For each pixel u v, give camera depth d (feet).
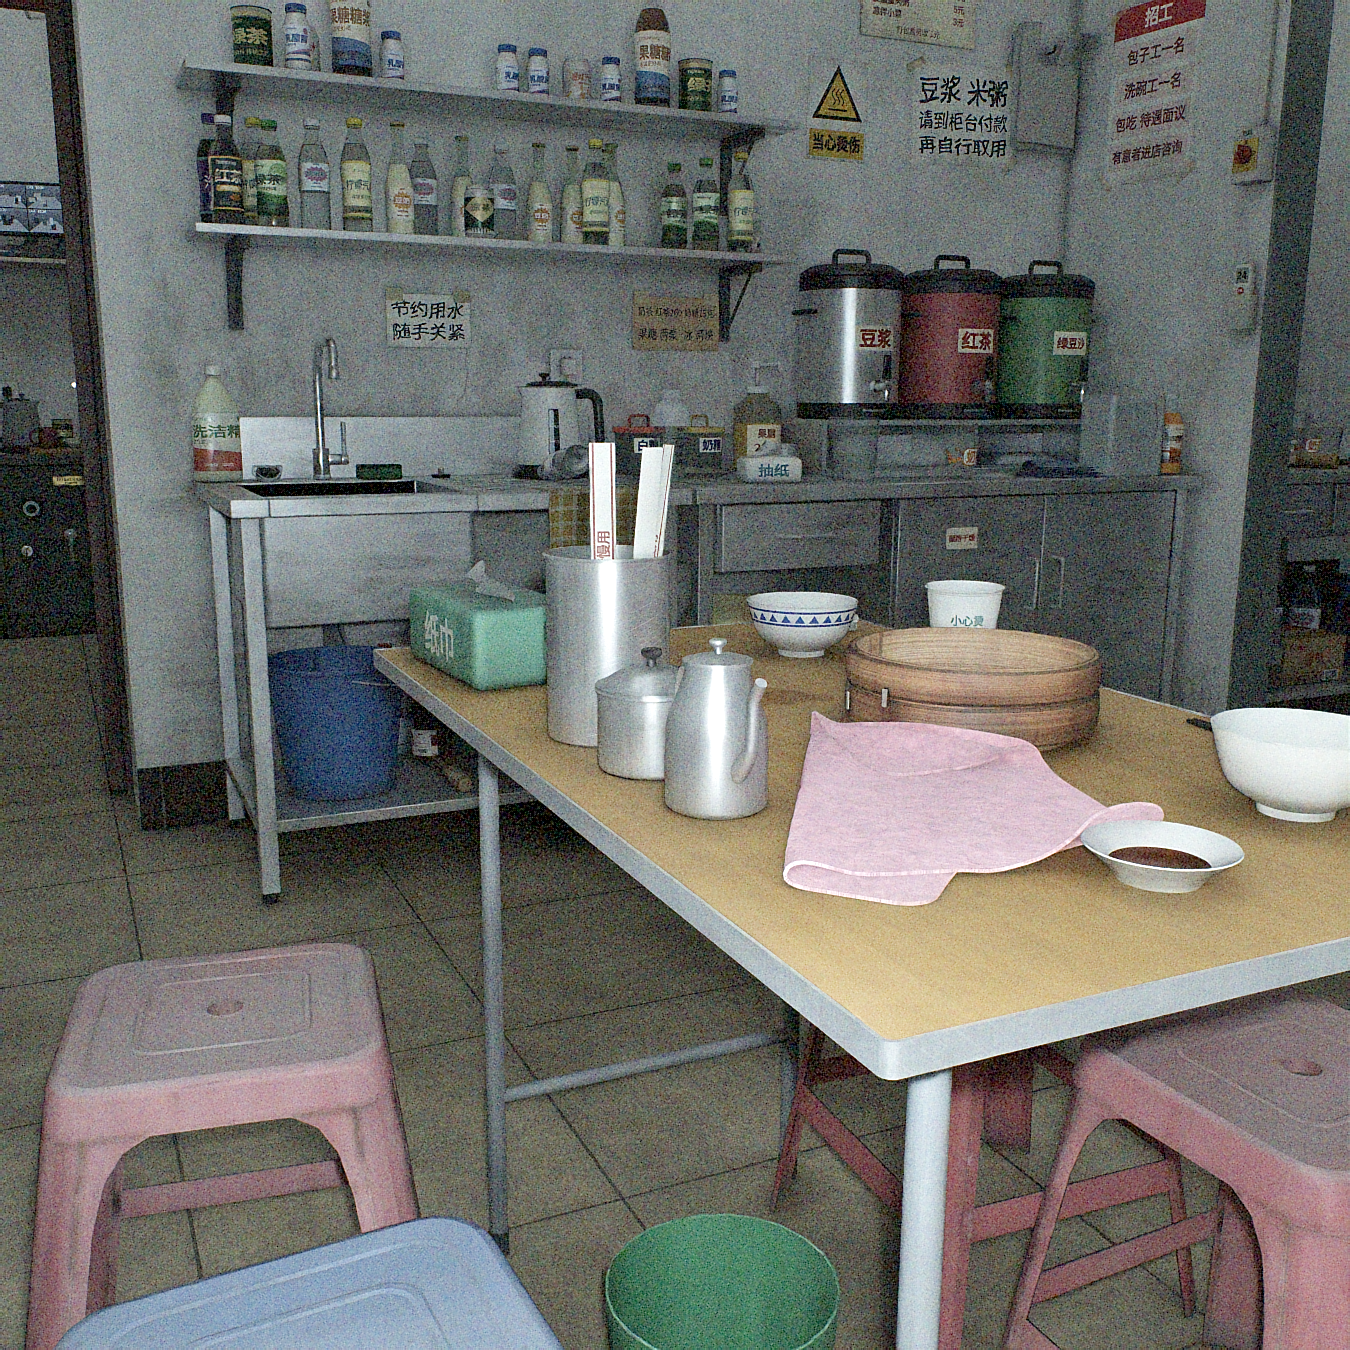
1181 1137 3.494
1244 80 10.751
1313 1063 3.715
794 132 11.397
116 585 10.574
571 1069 6.660
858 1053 1.976
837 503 9.942
